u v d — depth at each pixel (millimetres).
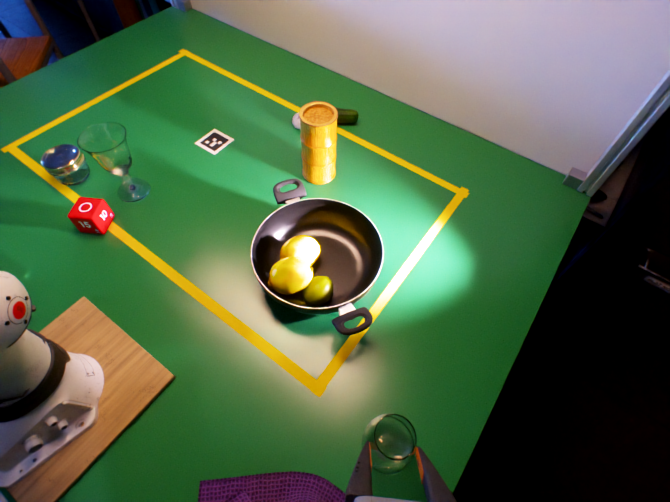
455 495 1252
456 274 895
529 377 1470
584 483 1282
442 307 847
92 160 1061
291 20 1289
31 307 481
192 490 647
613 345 1551
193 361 766
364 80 1277
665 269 1215
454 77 1085
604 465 1313
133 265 882
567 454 1328
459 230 966
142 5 2035
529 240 955
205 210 977
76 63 1310
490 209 1007
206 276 872
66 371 643
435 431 708
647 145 1419
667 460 1327
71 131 1123
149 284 857
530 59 939
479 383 759
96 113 1170
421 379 760
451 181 1058
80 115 1163
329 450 686
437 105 1177
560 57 899
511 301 860
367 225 890
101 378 725
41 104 1186
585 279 1431
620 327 1595
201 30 1450
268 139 1129
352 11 1135
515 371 1481
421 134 1162
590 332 1579
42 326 796
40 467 649
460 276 892
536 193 1043
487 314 841
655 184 1069
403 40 1101
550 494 1261
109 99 1209
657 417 1404
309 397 735
